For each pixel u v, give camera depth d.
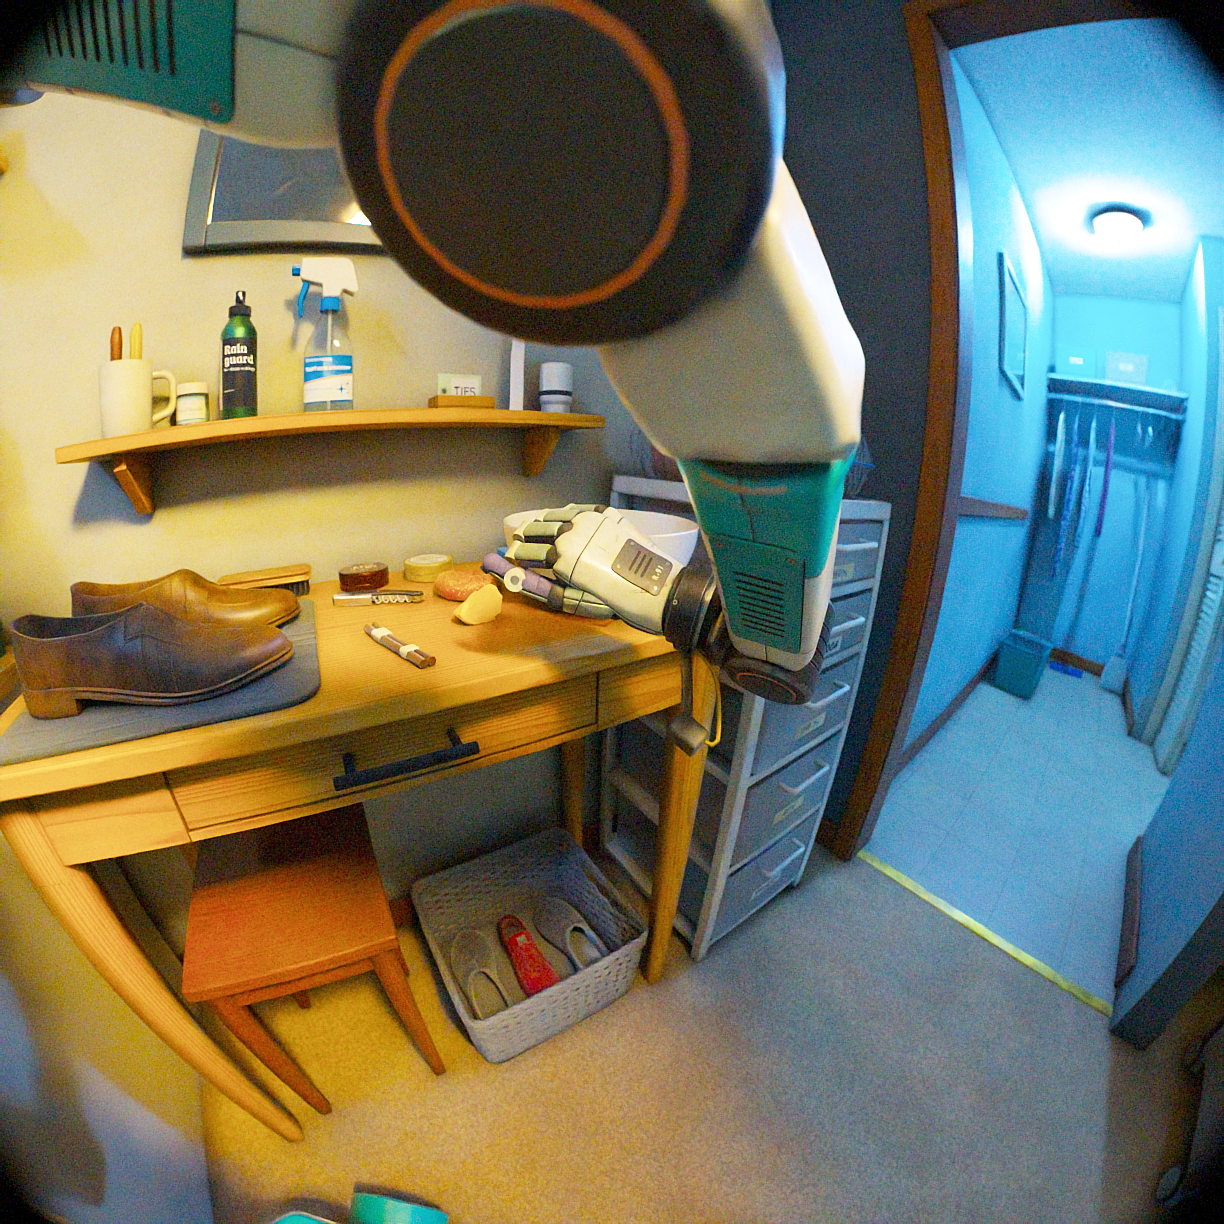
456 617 0.507
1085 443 2.032
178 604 0.364
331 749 0.343
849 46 0.603
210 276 0.416
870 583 0.778
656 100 0.050
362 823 0.613
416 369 0.634
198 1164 0.292
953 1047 0.573
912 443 0.833
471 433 0.716
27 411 0.304
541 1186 0.434
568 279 0.086
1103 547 2.050
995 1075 0.489
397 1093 0.543
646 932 0.729
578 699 0.479
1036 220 1.333
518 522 0.594
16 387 0.283
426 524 0.717
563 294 0.090
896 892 0.975
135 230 0.323
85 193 0.250
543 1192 0.425
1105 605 2.082
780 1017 0.715
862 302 0.843
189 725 0.259
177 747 0.244
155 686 0.267
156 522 0.472
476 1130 0.509
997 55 0.590
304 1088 0.436
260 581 0.525
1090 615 2.181
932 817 1.220
